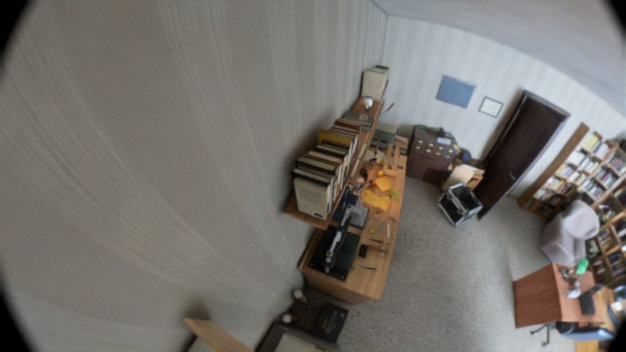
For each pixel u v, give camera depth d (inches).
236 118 15.18
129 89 6.41
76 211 4.85
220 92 12.55
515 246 78.60
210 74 11.07
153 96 7.88
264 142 20.38
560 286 34.21
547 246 65.48
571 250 50.98
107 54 4.61
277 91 19.45
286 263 40.99
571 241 54.87
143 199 8.88
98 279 5.85
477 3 19.15
